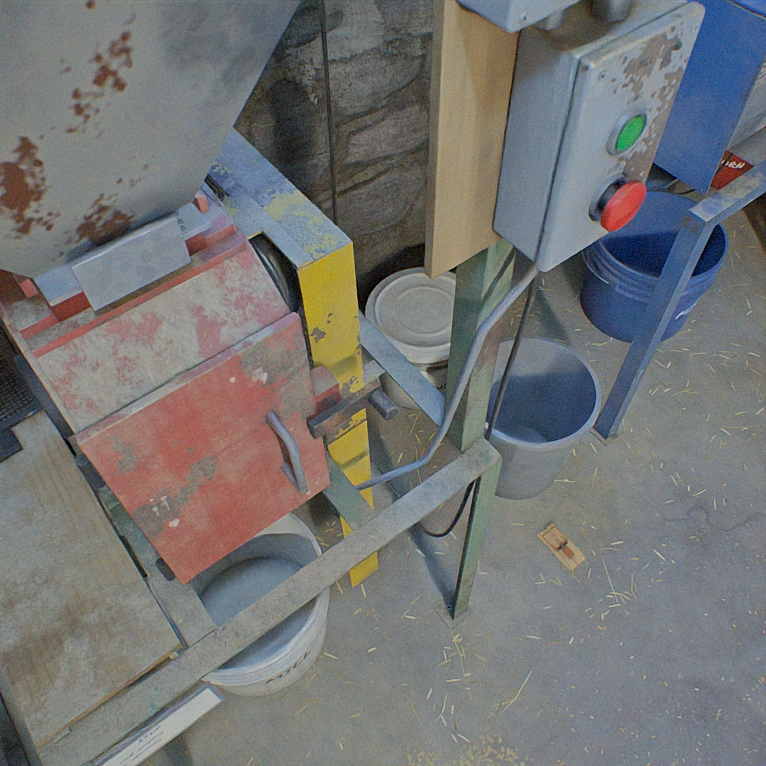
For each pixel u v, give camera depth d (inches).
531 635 54.72
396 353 39.43
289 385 25.93
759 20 35.95
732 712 51.36
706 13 37.99
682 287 48.38
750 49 37.07
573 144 17.84
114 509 34.50
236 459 27.04
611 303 67.41
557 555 58.01
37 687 29.52
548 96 17.69
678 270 46.60
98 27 13.44
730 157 72.95
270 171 28.32
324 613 49.26
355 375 32.50
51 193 17.10
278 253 28.37
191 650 30.68
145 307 22.38
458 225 21.45
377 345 39.77
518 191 20.58
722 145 41.27
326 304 27.57
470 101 18.07
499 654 53.98
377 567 53.09
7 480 34.99
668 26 16.95
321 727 51.41
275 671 47.16
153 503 25.57
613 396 59.66
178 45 15.19
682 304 65.51
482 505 39.02
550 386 59.69
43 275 20.22
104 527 33.47
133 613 31.16
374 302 61.67
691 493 61.09
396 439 64.76
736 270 75.43
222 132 19.26
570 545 58.47
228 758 50.42
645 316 51.43
